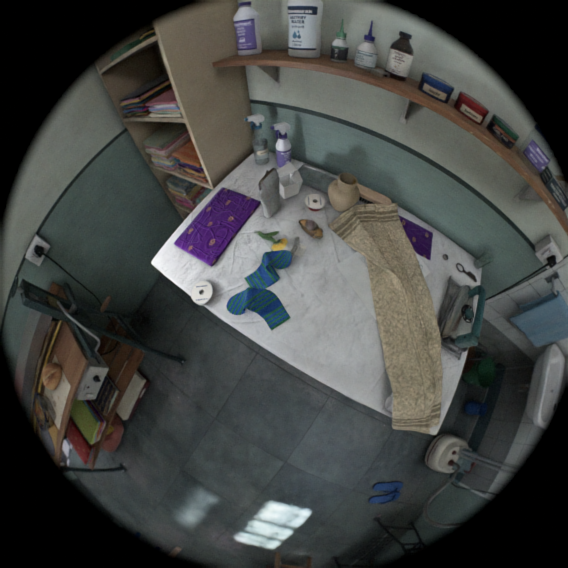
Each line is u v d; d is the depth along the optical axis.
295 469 1.053
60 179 0.492
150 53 0.434
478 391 1.151
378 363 0.545
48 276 0.616
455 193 0.537
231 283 0.634
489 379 1.024
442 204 0.610
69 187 0.562
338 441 1.121
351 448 1.097
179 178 1.063
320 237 0.667
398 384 0.473
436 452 0.905
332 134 0.642
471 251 0.667
